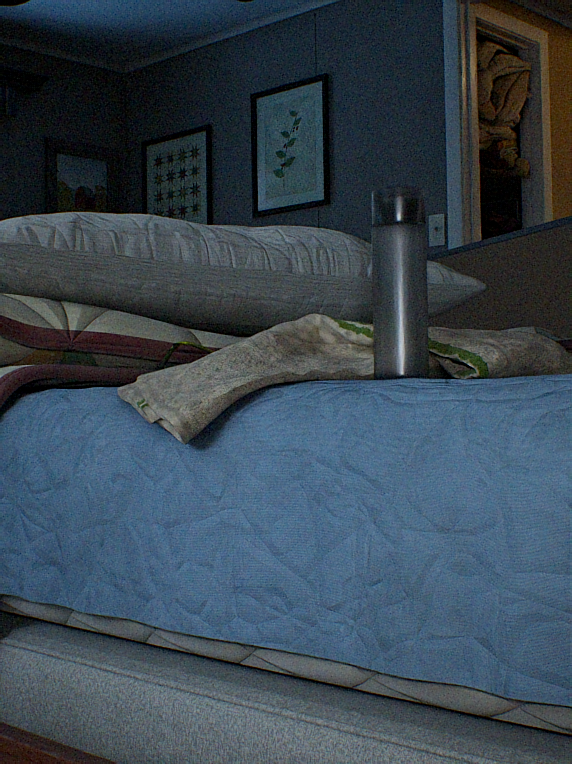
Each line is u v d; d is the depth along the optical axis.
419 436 0.647
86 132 5.162
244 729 0.753
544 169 4.538
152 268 1.145
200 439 0.775
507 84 4.396
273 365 0.817
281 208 4.579
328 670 0.715
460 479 0.625
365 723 0.699
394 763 0.665
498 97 4.375
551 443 0.588
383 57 4.238
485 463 0.612
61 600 0.887
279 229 1.302
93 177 5.177
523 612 0.590
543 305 2.624
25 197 4.917
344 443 0.687
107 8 4.542
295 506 0.712
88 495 0.855
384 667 0.655
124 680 0.849
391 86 4.211
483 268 2.890
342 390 0.720
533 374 0.828
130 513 0.827
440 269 1.372
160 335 1.146
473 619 0.618
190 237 1.182
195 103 4.975
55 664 0.909
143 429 0.824
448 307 1.390
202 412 0.752
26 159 4.924
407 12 4.158
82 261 1.095
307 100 4.502
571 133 4.732
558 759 0.610
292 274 1.249
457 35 3.988
